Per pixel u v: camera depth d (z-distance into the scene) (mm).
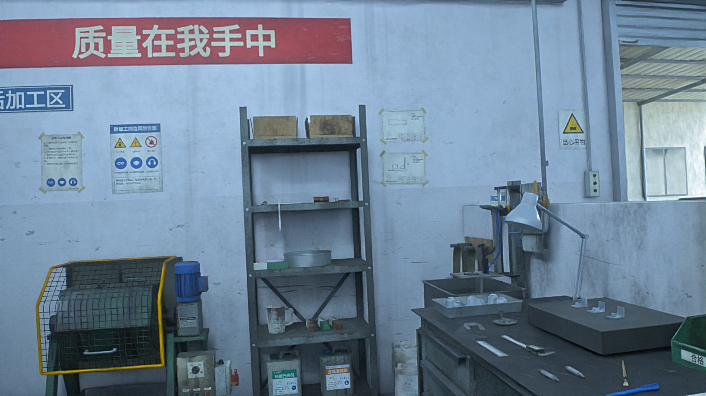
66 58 3044
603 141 3628
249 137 3201
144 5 3127
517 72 3525
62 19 3042
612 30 3557
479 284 2782
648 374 1188
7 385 2968
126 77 3106
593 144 3614
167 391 2689
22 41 3003
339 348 3074
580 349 1424
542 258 2449
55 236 3027
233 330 3192
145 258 3085
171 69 3150
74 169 3049
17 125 2998
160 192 3131
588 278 2090
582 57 3591
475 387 1600
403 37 3395
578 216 2144
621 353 1362
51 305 3018
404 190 3382
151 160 3121
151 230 3120
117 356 2568
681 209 1585
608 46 3592
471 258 3091
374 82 3359
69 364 2848
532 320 1682
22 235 2996
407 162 3387
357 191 3287
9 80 2993
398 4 3392
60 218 3033
